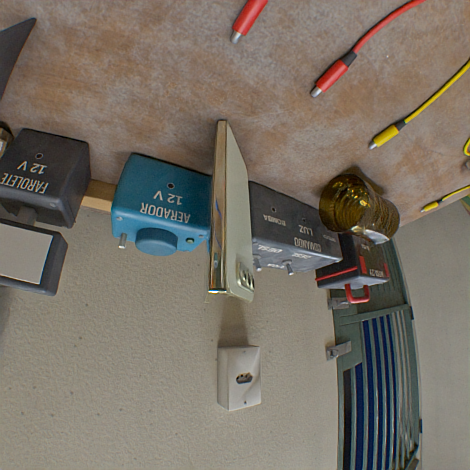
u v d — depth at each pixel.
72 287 0.266
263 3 0.077
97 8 0.073
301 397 0.389
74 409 0.191
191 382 0.301
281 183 0.261
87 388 0.217
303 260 0.294
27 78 0.100
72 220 0.192
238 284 0.129
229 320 0.387
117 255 0.326
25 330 0.200
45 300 0.235
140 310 0.312
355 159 0.211
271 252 0.258
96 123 0.161
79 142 0.173
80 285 0.274
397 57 0.098
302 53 0.112
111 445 0.191
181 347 0.320
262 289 0.457
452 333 0.733
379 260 0.368
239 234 0.152
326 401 0.417
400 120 0.151
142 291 0.326
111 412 0.217
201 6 0.084
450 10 0.054
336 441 0.375
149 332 0.304
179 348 0.318
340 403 0.437
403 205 0.296
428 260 0.981
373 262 0.346
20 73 0.094
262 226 0.232
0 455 0.100
